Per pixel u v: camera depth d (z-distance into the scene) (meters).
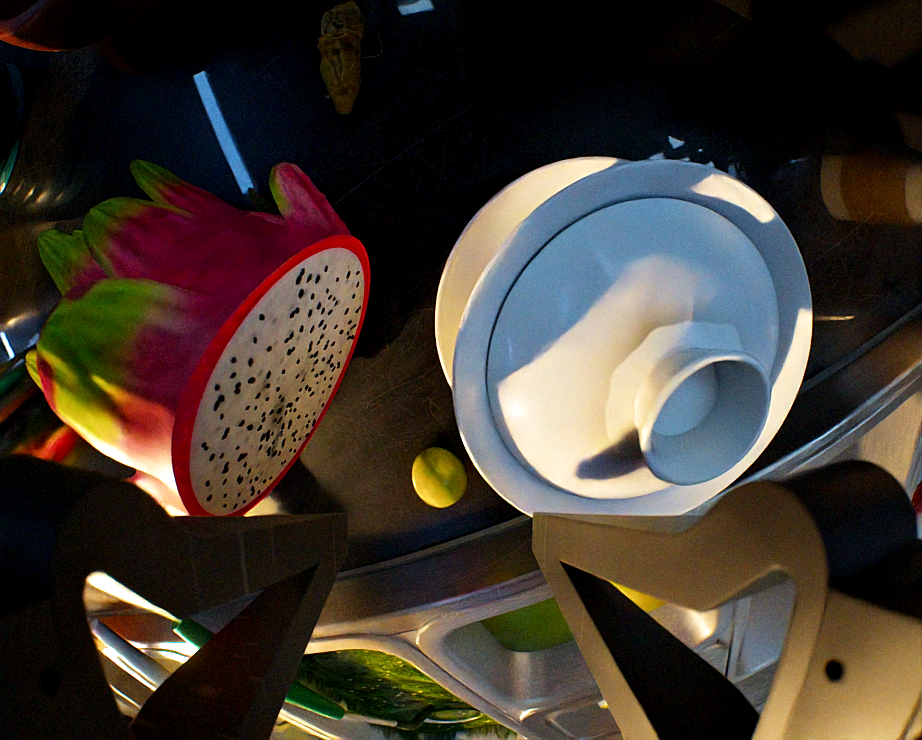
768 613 0.310
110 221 0.061
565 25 0.109
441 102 0.118
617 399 0.080
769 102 0.121
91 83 0.090
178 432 0.059
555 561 0.078
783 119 0.124
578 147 0.128
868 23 0.057
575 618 0.066
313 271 0.085
